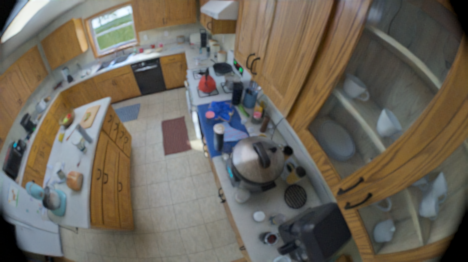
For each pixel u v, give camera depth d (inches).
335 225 16.65
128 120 86.25
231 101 52.52
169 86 106.07
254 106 53.56
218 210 58.10
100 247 29.51
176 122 90.07
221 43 86.01
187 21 81.06
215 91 58.43
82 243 24.98
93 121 40.24
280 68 22.01
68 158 27.34
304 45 15.62
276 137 44.98
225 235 50.24
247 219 28.02
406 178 5.36
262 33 23.55
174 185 63.42
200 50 82.26
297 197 32.05
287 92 21.88
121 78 81.87
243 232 25.82
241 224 27.12
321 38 12.80
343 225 16.36
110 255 29.10
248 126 46.97
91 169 29.34
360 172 11.07
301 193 32.80
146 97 104.63
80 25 43.89
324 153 16.80
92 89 73.36
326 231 16.14
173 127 87.14
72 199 19.53
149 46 92.50
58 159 25.11
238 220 27.74
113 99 89.98
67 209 16.49
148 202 54.88
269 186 27.02
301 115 19.92
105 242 32.92
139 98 103.23
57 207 13.15
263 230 26.27
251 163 26.99
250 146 29.61
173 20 76.69
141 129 83.21
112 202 34.97
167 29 88.67
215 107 50.38
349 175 12.74
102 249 29.29
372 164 9.56
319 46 13.72
